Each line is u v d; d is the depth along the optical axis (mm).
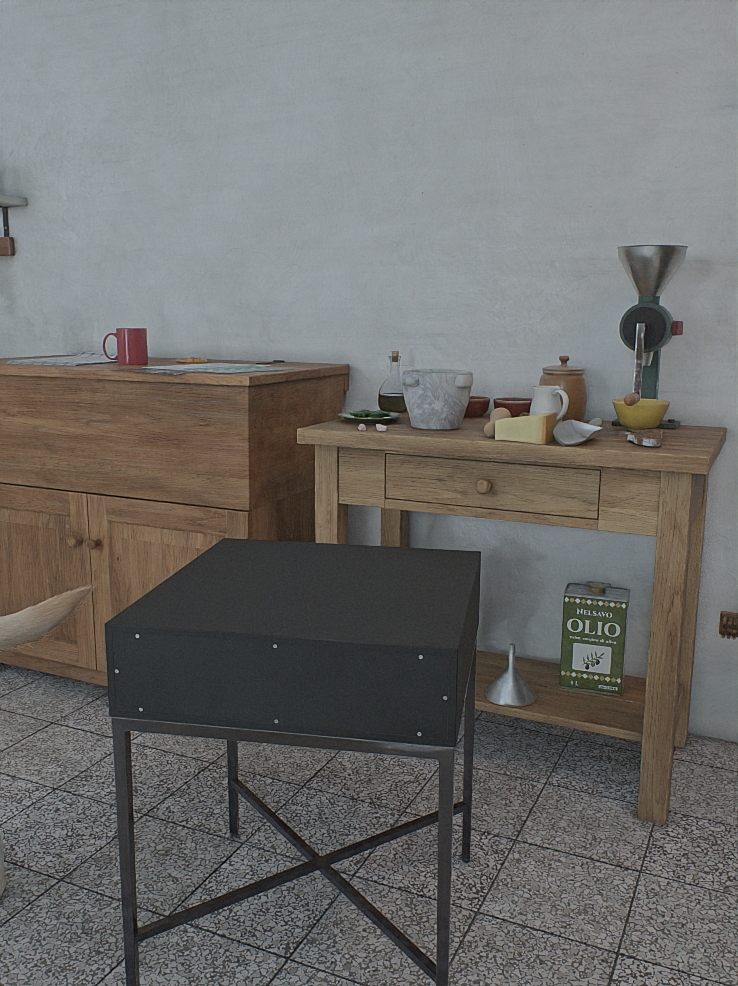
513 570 2450
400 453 2020
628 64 2109
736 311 2107
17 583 2520
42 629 1740
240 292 2658
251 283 2637
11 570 2521
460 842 1844
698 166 2086
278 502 2282
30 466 2421
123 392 2235
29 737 2283
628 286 2197
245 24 2500
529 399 2320
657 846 1836
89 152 2794
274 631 1242
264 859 1783
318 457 2103
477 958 1514
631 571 2318
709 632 2263
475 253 2342
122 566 2348
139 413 2228
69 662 2488
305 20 2425
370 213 2443
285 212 2551
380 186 2418
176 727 1283
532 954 1525
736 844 1844
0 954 1516
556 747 2251
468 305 2373
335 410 2501
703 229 2105
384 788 2052
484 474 1945
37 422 2376
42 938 1555
